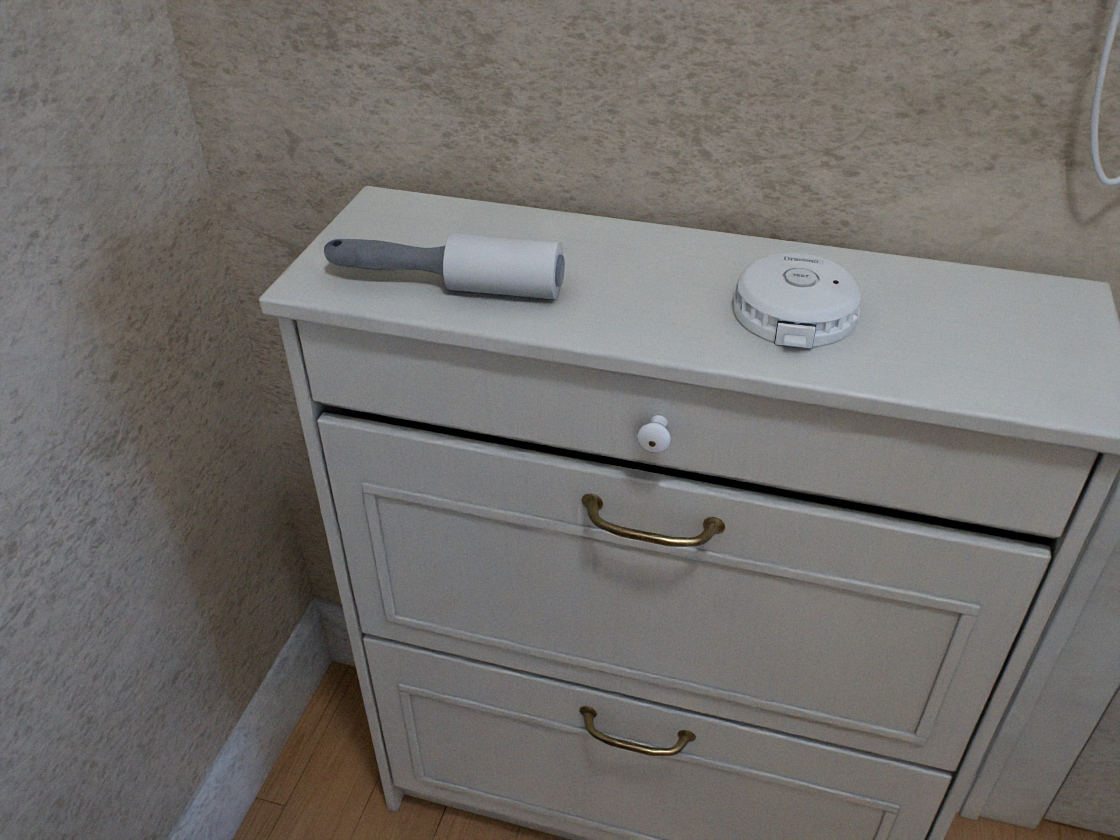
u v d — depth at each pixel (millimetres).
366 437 1011
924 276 939
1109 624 1193
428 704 1293
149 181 1069
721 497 928
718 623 1038
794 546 941
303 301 912
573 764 1286
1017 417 779
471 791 1395
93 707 1131
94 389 1041
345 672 1703
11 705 1002
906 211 964
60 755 1089
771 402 845
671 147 990
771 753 1153
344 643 1677
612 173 1025
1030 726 1342
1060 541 860
